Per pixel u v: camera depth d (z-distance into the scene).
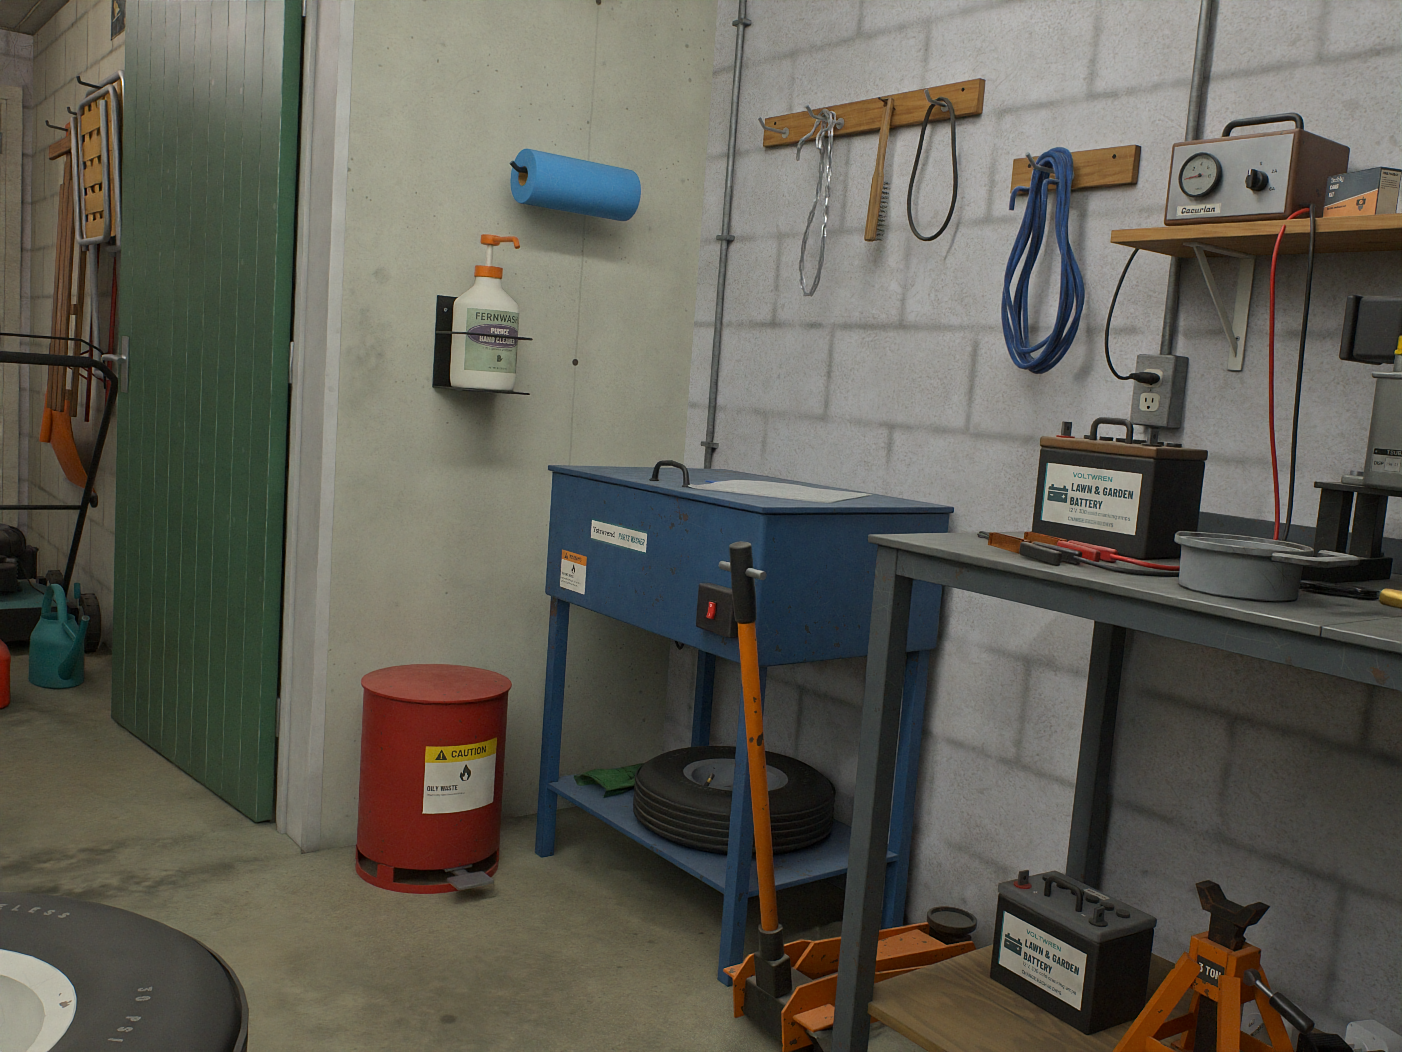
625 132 2.914
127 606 3.376
